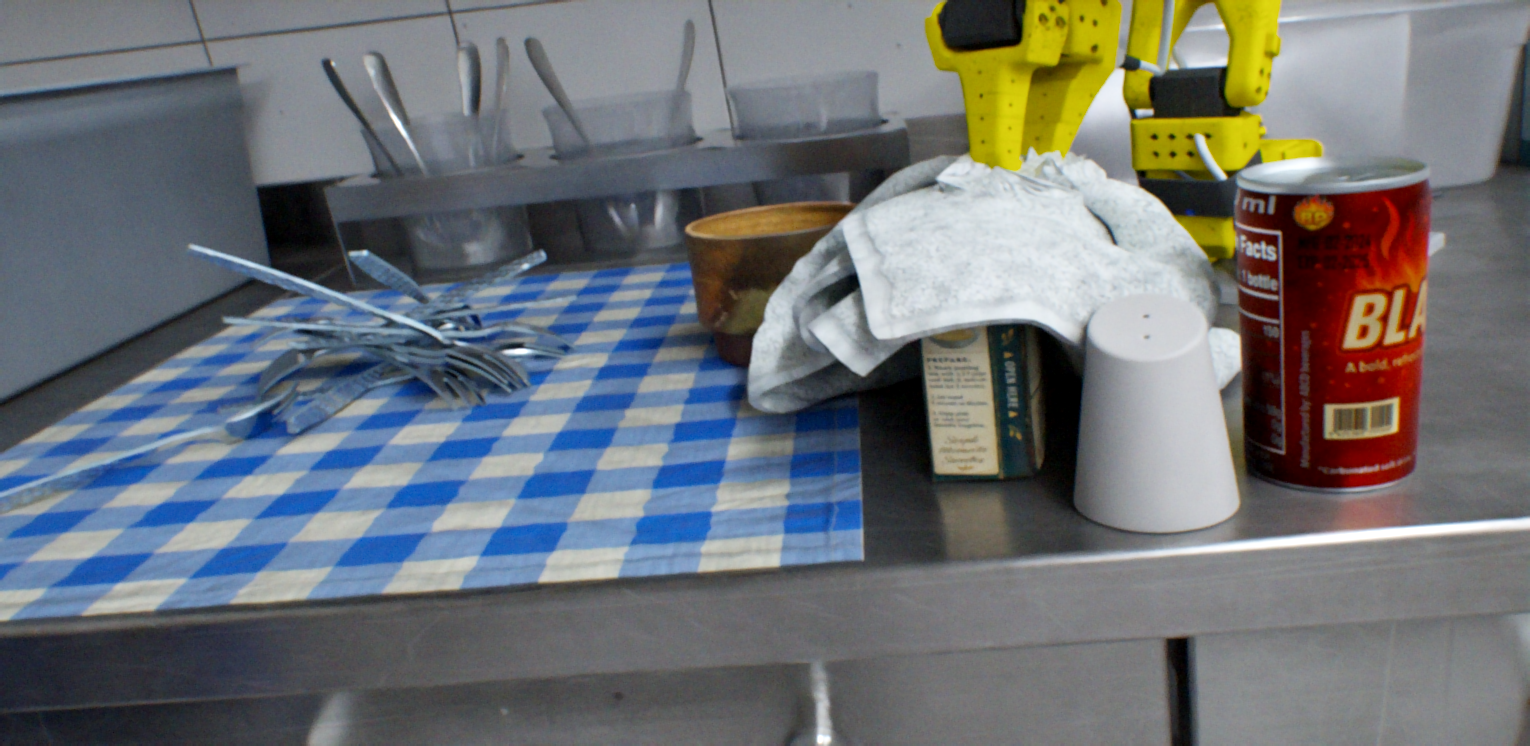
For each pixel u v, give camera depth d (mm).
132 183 803
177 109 858
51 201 721
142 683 401
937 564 372
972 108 448
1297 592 368
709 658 387
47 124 717
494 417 556
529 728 442
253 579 411
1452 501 374
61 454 573
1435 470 397
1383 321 364
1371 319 363
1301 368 376
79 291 743
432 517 448
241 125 952
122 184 792
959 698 429
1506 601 366
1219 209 574
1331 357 370
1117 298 385
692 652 386
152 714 448
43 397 685
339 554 424
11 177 687
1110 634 377
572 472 477
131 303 796
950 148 988
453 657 391
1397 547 361
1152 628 375
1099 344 370
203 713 446
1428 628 410
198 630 391
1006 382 409
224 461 535
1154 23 581
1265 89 563
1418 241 360
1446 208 769
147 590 412
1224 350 489
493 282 618
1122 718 429
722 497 438
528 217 1025
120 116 790
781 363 508
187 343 780
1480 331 528
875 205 501
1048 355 496
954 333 405
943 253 393
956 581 372
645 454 488
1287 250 364
